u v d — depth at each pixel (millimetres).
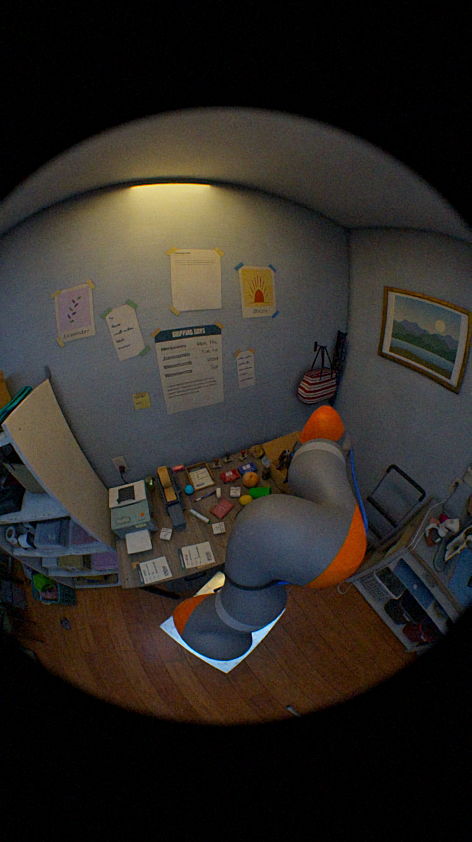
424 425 736
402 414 889
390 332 812
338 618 692
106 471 919
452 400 519
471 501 318
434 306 456
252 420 1170
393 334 797
